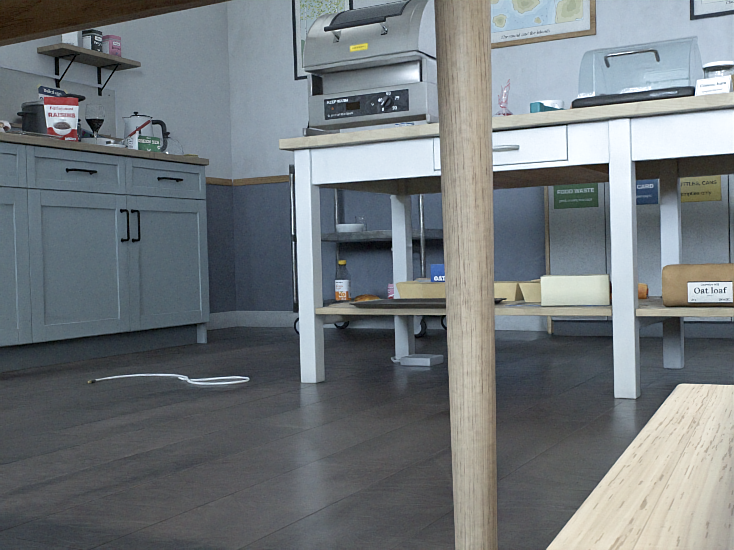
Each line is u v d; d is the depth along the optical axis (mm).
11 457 1907
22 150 3498
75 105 3786
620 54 2436
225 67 5539
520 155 2577
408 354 3505
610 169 2447
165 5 902
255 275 5517
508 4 4693
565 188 4280
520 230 4706
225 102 5534
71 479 1695
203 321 4430
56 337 3630
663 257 3038
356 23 2788
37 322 3548
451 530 1316
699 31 4261
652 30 4362
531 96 4658
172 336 4331
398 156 2765
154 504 1503
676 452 355
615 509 279
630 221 2426
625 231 2433
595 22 4475
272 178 5426
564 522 1340
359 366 3341
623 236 2436
